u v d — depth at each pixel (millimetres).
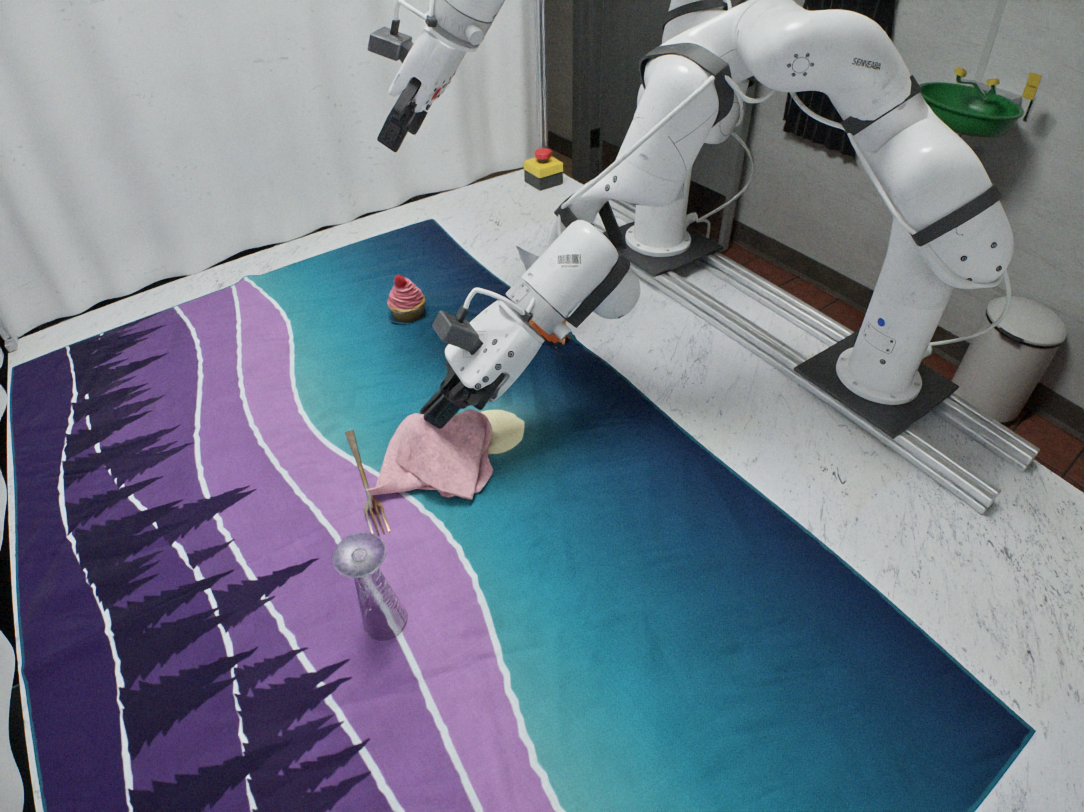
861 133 674
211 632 688
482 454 869
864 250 2383
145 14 975
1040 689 610
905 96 630
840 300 2554
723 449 881
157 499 831
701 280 1196
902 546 754
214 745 596
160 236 1198
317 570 749
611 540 775
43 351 1089
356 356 1048
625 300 824
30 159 996
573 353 1041
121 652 667
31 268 1090
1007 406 1935
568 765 585
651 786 568
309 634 688
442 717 621
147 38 997
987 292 2047
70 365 1053
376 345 1069
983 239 645
